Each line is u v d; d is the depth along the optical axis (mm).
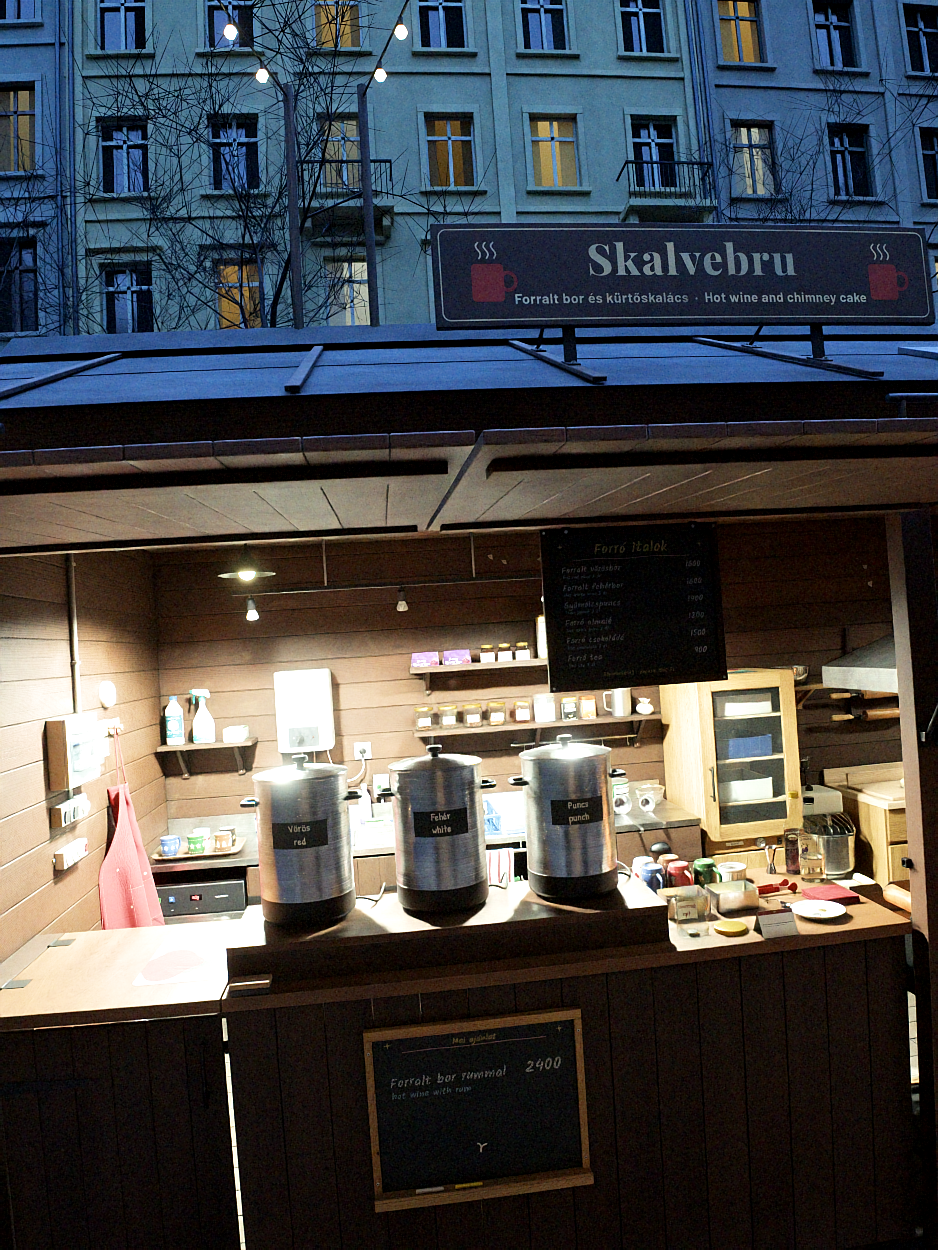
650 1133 2113
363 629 4273
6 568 2498
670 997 2129
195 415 1921
